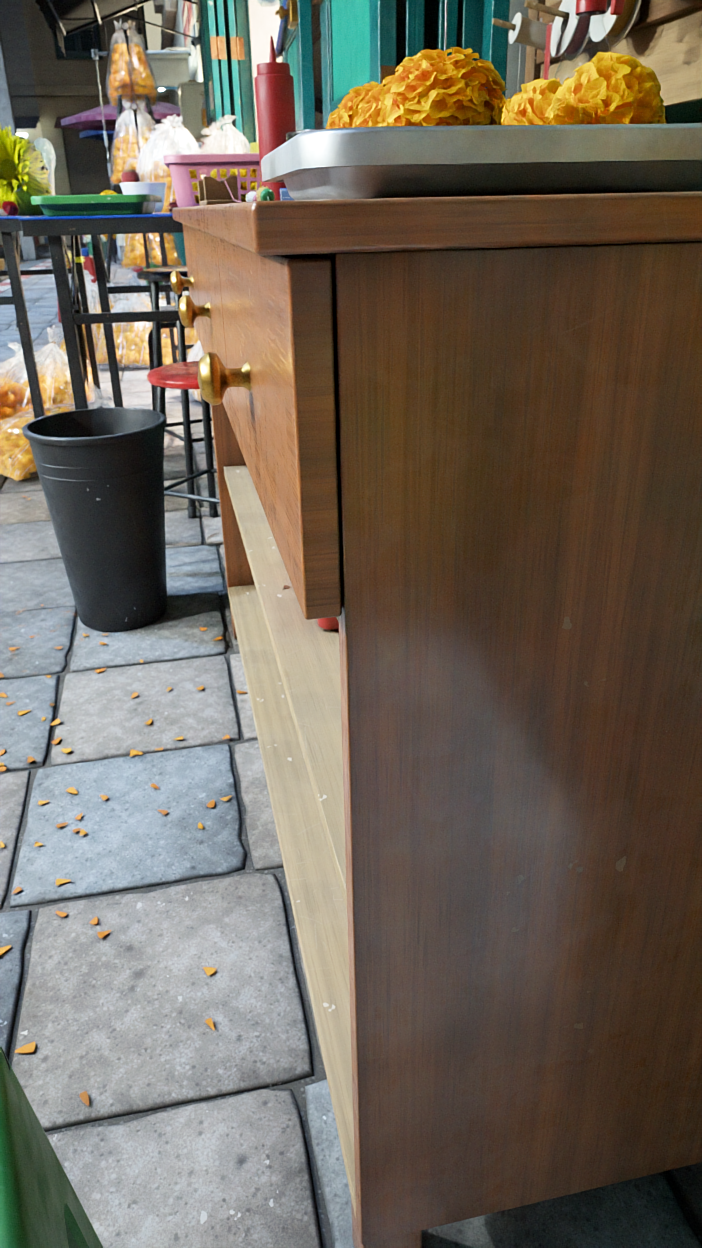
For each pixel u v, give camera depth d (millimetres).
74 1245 487
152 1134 780
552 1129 606
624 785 480
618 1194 724
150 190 2008
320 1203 728
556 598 417
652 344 372
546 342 362
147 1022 887
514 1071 569
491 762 453
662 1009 573
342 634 410
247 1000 909
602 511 402
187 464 2275
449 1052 547
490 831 473
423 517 384
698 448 399
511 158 343
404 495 378
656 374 378
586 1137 619
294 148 360
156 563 1696
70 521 1594
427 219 317
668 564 423
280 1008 899
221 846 1129
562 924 518
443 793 455
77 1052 857
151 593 1709
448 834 468
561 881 502
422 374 357
